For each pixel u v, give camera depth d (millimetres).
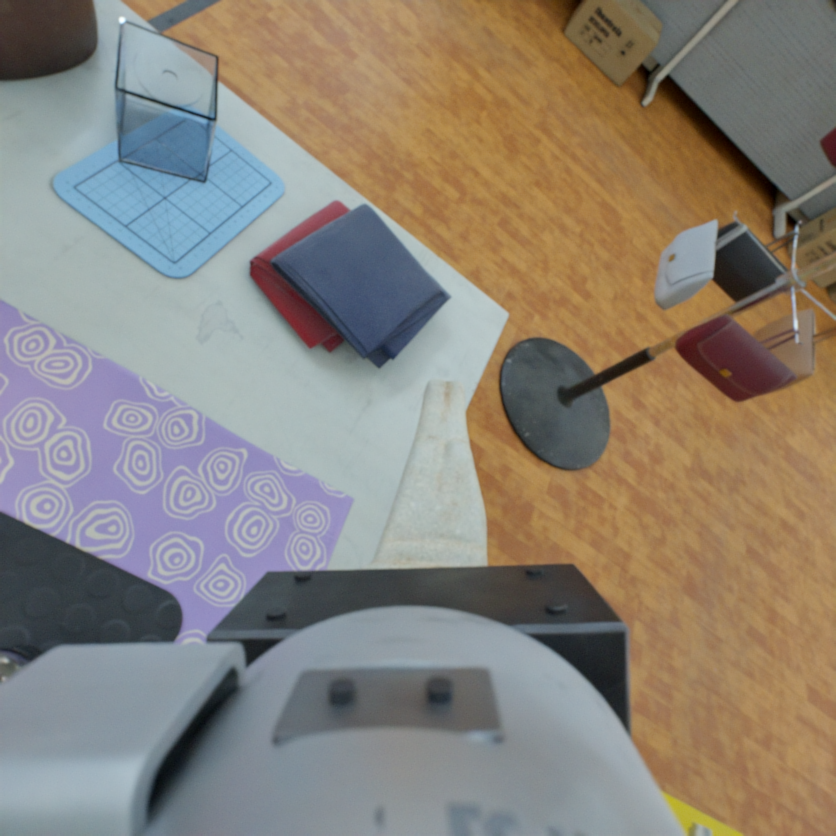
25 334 379
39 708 74
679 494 1935
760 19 2705
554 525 1597
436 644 86
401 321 504
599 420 1810
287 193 538
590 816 57
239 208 501
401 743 61
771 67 2828
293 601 156
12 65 430
